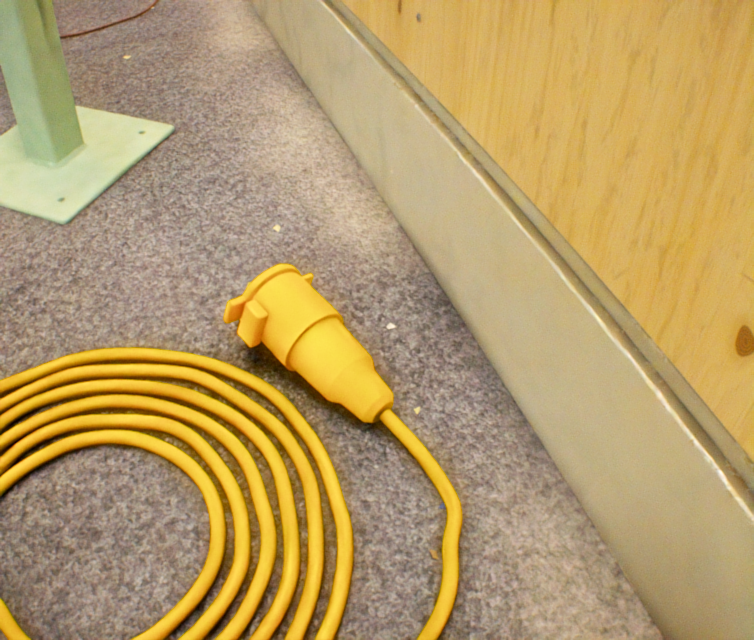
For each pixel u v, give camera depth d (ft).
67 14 3.598
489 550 1.446
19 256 2.104
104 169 2.424
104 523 1.466
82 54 3.194
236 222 2.235
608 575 1.401
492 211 1.618
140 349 1.793
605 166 1.171
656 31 0.967
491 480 1.571
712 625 1.137
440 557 1.434
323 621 1.308
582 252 1.302
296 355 1.680
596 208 1.226
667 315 1.105
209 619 1.294
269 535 1.429
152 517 1.482
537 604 1.358
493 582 1.393
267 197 2.336
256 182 2.399
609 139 1.142
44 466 1.562
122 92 2.892
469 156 1.710
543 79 1.282
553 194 1.350
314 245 2.158
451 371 1.804
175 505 1.506
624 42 1.041
